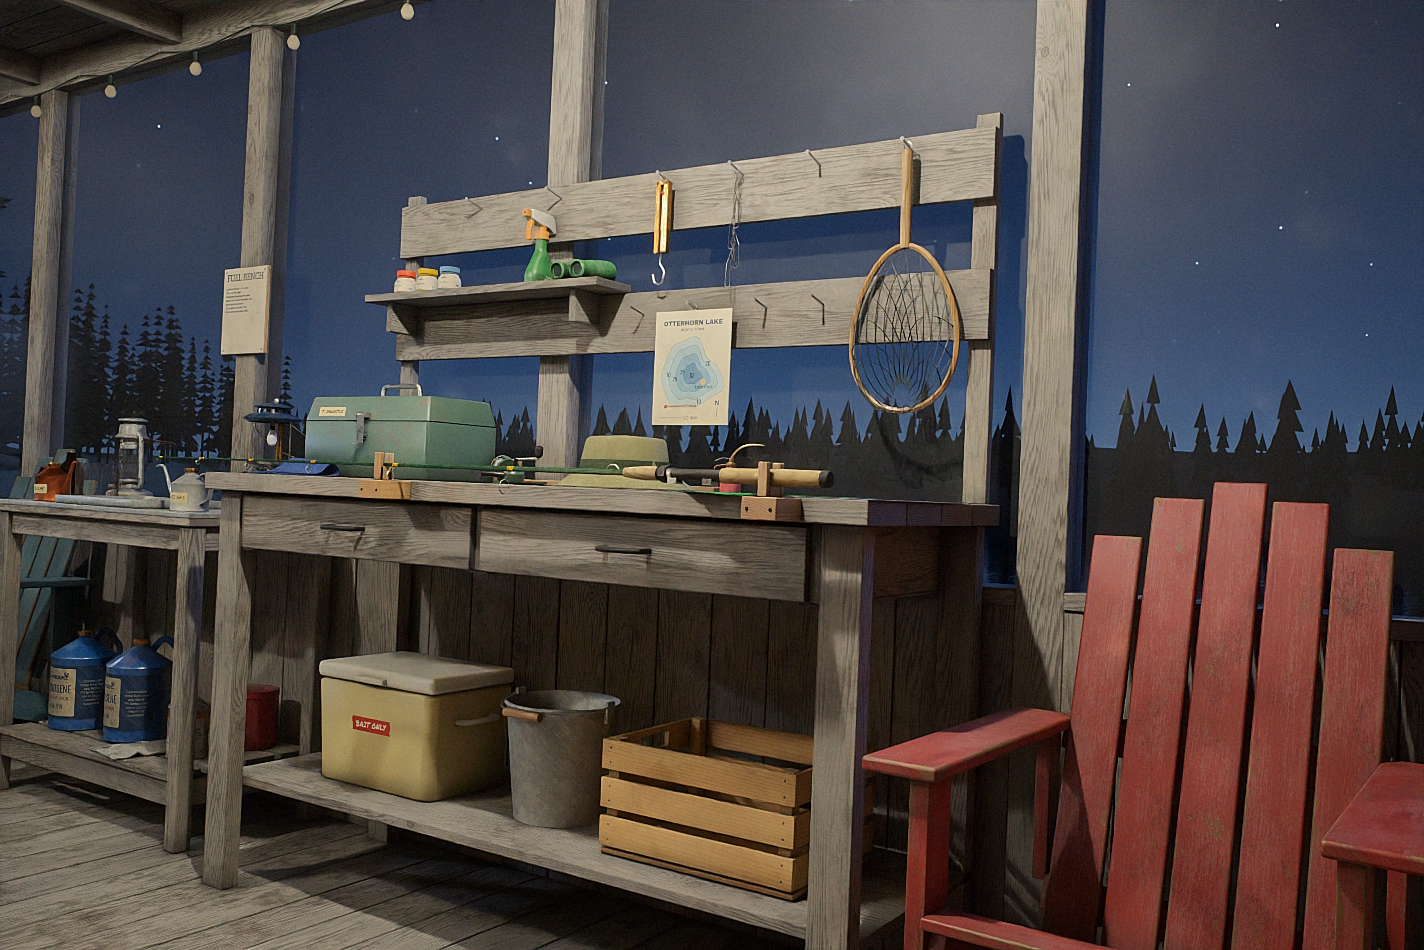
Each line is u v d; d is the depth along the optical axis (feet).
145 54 12.445
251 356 11.272
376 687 8.342
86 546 12.718
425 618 9.864
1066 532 6.977
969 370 7.259
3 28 12.710
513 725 7.729
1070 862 6.164
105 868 8.847
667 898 6.529
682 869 6.800
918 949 5.107
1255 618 6.079
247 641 8.603
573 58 9.204
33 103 14.002
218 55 12.121
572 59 9.210
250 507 8.429
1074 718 6.395
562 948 7.686
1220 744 5.961
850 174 7.687
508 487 6.983
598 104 9.335
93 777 9.954
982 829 7.191
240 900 8.298
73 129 13.604
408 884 8.774
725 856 6.622
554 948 7.680
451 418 8.471
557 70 9.290
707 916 8.245
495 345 9.351
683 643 8.437
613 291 8.636
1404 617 6.214
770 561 6.076
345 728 8.497
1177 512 6.457
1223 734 5.968
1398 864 4.053
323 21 11.095
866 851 7.140
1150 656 6.286
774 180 8.000
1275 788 5.763
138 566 11.853
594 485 7.130
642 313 8.536
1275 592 6.054
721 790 6.653
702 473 6.030
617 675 8.752
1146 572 6.443
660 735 8.516
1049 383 7.065
